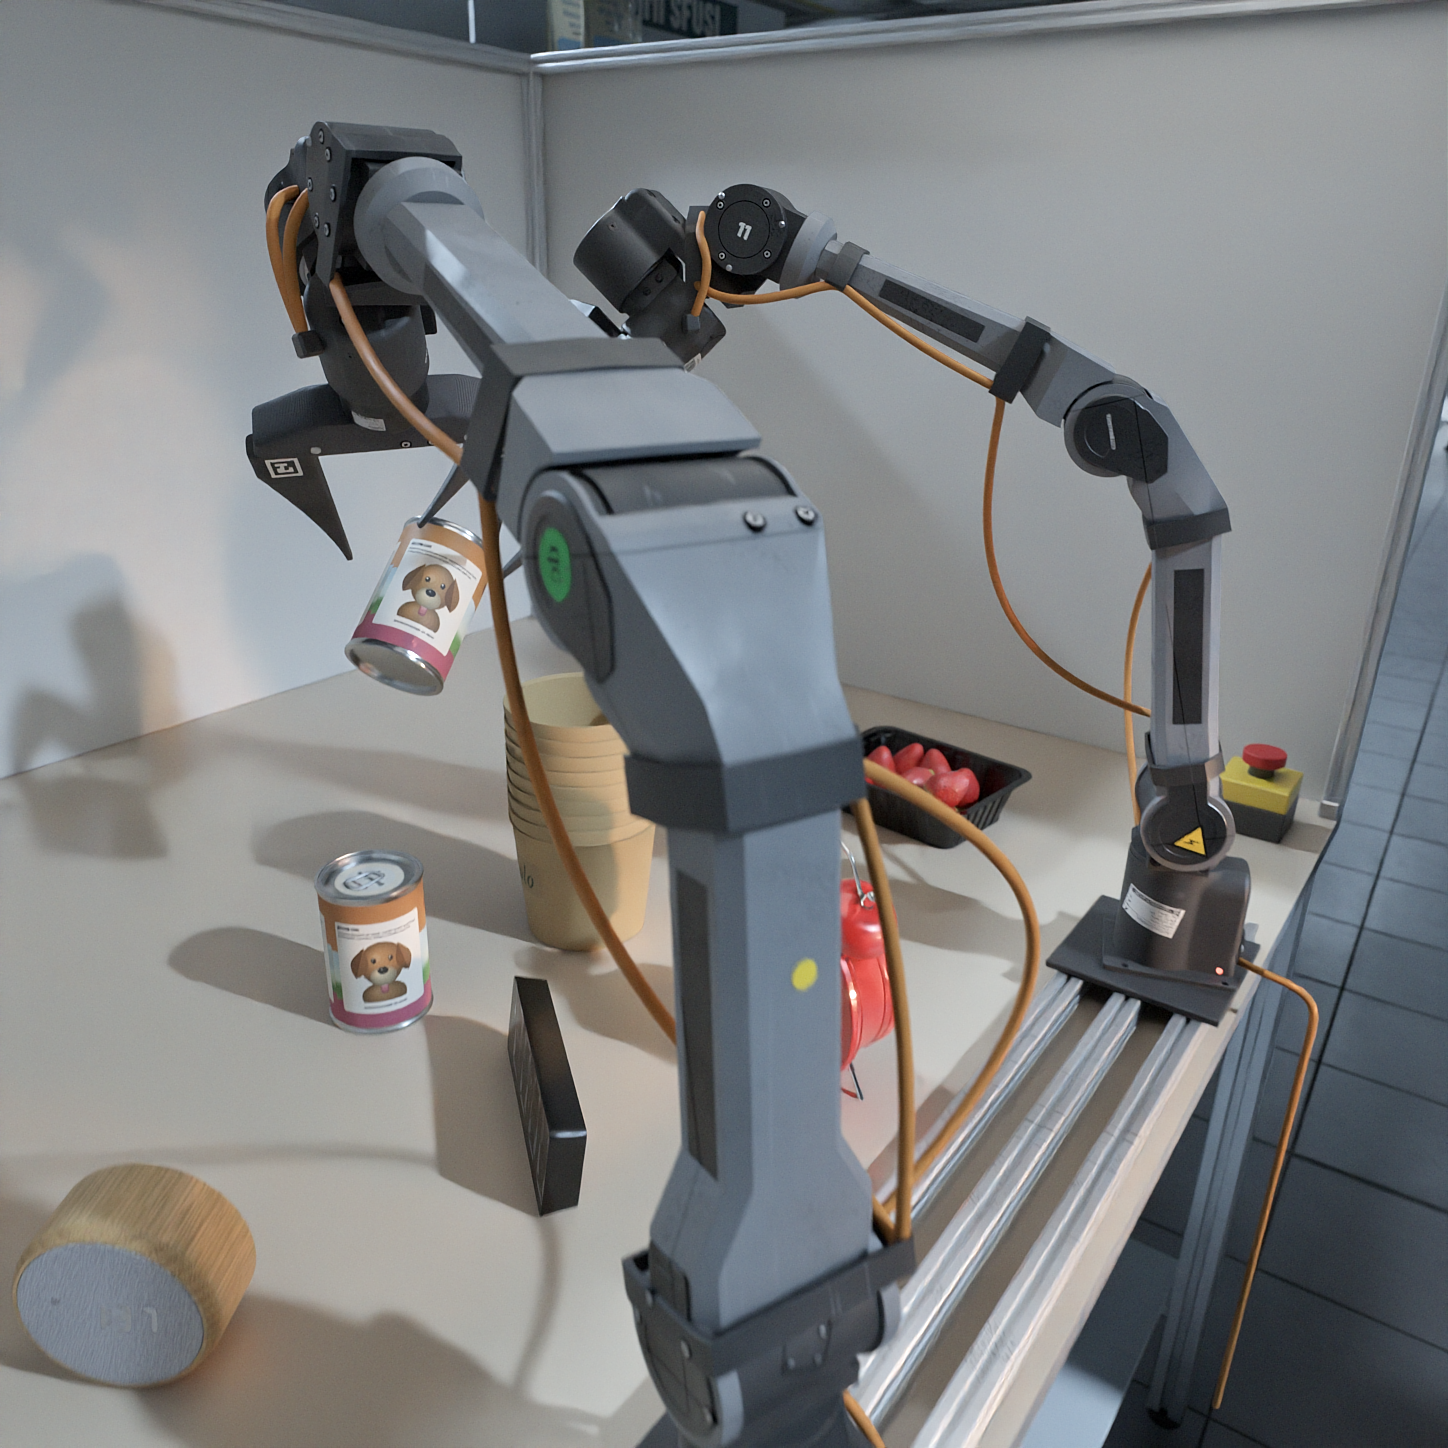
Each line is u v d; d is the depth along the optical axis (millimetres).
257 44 1244
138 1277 539
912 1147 430
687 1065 402
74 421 1183
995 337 763
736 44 1353
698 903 373
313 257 588
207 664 1368
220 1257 560
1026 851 1115
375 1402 567
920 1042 838
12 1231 658
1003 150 1230
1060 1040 845
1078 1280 645
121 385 1212
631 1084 788
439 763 1271
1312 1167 1978
